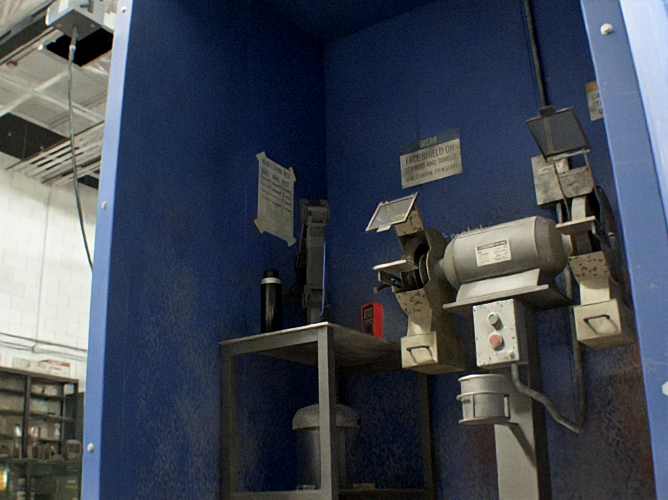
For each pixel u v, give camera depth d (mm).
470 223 2770
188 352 2320
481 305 2109
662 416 1194
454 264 2241
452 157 2880
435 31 3079
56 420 10217
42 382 10569
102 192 2220
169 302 2297
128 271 2171
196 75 2623
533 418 2026
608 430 2299
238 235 2641
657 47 1922
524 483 1987
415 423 2694
